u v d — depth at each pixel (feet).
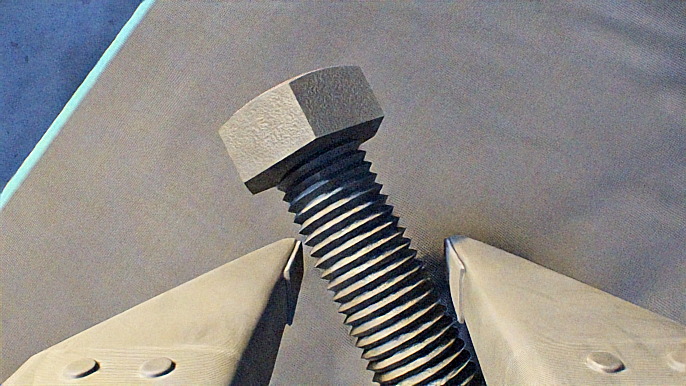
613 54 0.640
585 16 0.648
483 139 0.637
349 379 0.611
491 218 0.624
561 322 0.299
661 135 0.624
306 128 0.394
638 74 0.635
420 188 0.634
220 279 0.383
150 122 0.667
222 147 0.657
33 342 0.640
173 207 0.651
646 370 0.250
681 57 0.634
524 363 0.268
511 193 0.627
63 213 0.659
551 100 0.638
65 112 0.676
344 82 0.423
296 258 0.446
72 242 0.653
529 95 0.640
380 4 0.667
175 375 0.257
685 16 0.640
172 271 0.641
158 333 0.299
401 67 0.655
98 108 0.674
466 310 0.395
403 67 0.655
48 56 3.445
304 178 0.424
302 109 0.394
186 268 0.640
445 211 0.629
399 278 0.416
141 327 0.307
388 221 0.430
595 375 0.248
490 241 0.621
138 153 0.663
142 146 0.663
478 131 0.639
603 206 0.618
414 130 0.644
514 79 0.644
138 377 0.257
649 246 0.609
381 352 0.414
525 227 0.620
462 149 0.637
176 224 0.648
